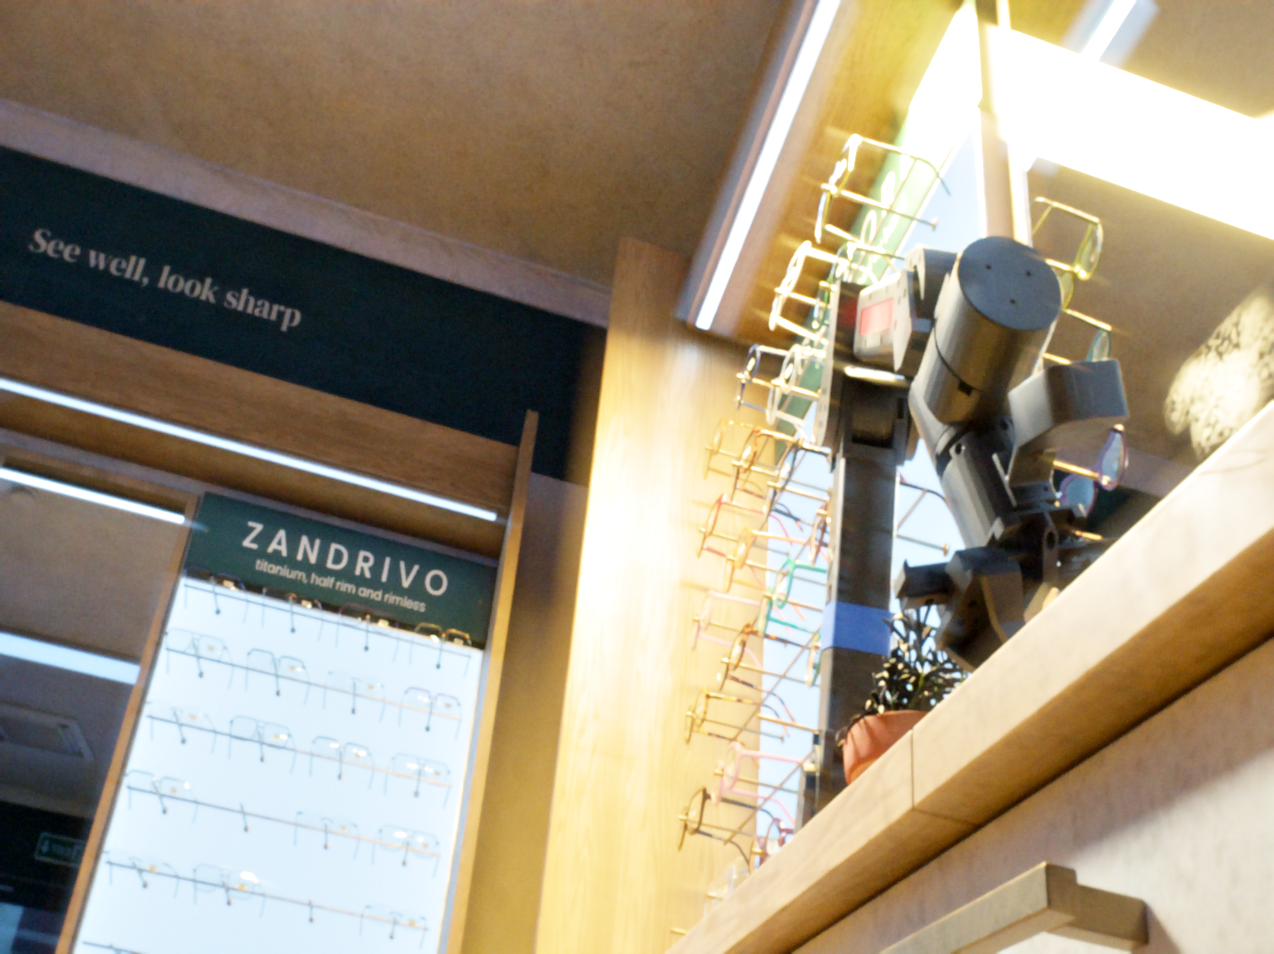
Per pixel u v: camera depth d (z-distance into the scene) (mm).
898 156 1724
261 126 3104
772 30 1854
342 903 2548
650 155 3014
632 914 1743
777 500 1803
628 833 1792
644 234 3241
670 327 2216
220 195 3257
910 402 687
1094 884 388
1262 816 316
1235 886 322
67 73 3044
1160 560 335
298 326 3183
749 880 680
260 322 3156
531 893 2727
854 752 700
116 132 3188
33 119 3161
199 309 3124
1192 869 341
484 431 3202
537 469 3198
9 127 3162
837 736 707
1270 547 295
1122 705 375
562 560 3104
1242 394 887
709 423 2148
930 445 664
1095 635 362
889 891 550
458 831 2612
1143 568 343
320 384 3128
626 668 1904
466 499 2821
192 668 2669
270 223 3279
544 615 3025
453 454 2849
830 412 944
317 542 2880
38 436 2840
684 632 1958
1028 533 617
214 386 2754
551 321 3414
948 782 447
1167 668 352
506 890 2715
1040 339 602
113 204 3185
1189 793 348
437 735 2756
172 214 3222
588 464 3247
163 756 2574
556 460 3225
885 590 919
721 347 2229
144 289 3104
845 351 948
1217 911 328
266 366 3107
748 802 1864
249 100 3038
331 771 2657
